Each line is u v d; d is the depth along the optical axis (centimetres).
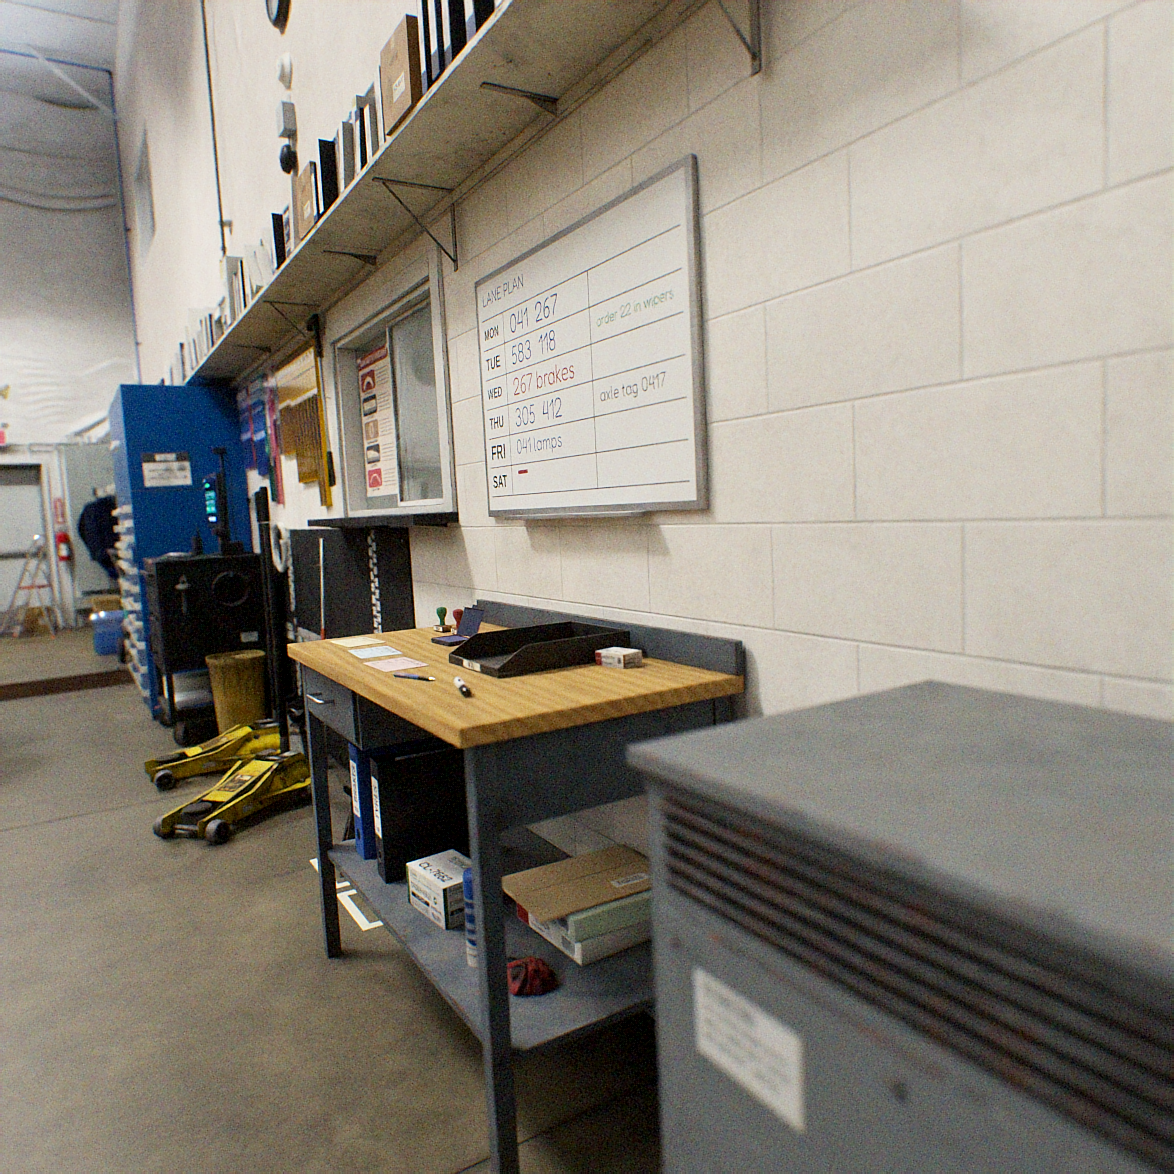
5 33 993.9
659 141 181.1
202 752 436.5
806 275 150.1
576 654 190.4
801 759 87.9
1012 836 66.0
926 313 130.6
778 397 158.5
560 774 154.1
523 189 232.0
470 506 280.5
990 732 94.2
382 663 204.4
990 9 117.8
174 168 736.5
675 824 91.5
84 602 1147.1
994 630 125.8
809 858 75.1
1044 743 89.3
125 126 1032.3
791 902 77.3
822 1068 75.5
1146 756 83.5
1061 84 110.8
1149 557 107.0
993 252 120.6
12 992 241.1
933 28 125.3
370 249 319.7
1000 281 120.2
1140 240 104.6
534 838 250.5
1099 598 112.6
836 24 139.9
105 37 1018.3
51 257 1134.0
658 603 196.4
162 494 566.4
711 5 164.1
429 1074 197.1
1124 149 105.2
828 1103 75.3
